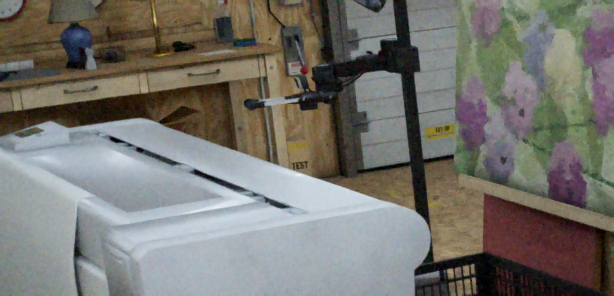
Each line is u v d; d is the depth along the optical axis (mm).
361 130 7842
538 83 4031
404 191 7394
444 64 7964
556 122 3969
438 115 8000
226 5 7506
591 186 3851
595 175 3831
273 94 7053
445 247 6304
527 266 4118
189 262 2721
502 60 4181
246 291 2774
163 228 2848
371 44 7787
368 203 2894
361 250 2851
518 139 4140
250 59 6988
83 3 6781
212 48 7154
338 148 7861
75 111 7310
